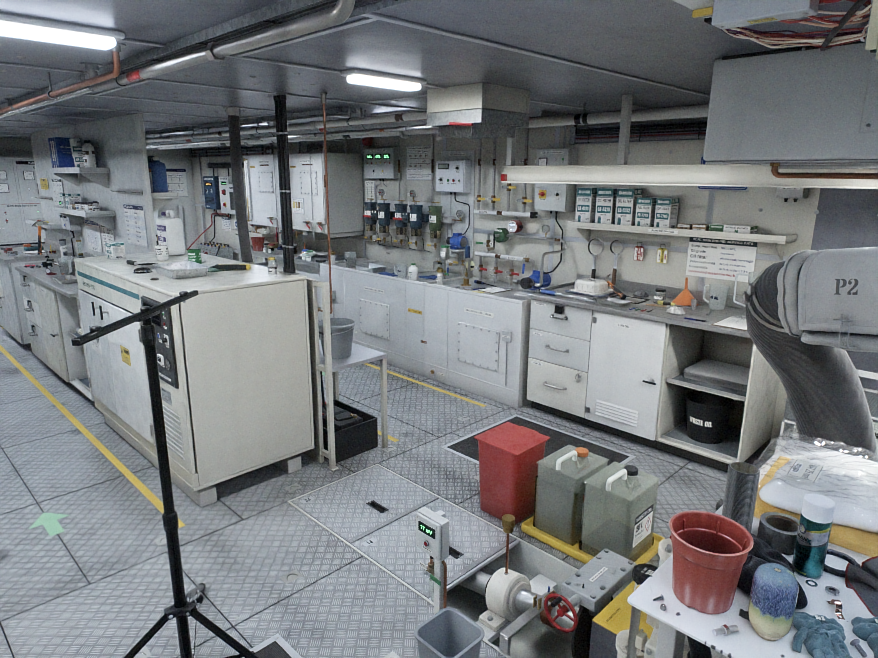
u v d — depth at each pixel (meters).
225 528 2.944
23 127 5.616
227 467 3.156
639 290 4.279
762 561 1.351
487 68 2.356
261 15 1.525
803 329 1.790
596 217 4.251
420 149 5.602
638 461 3.665
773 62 1.998
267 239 7.697
